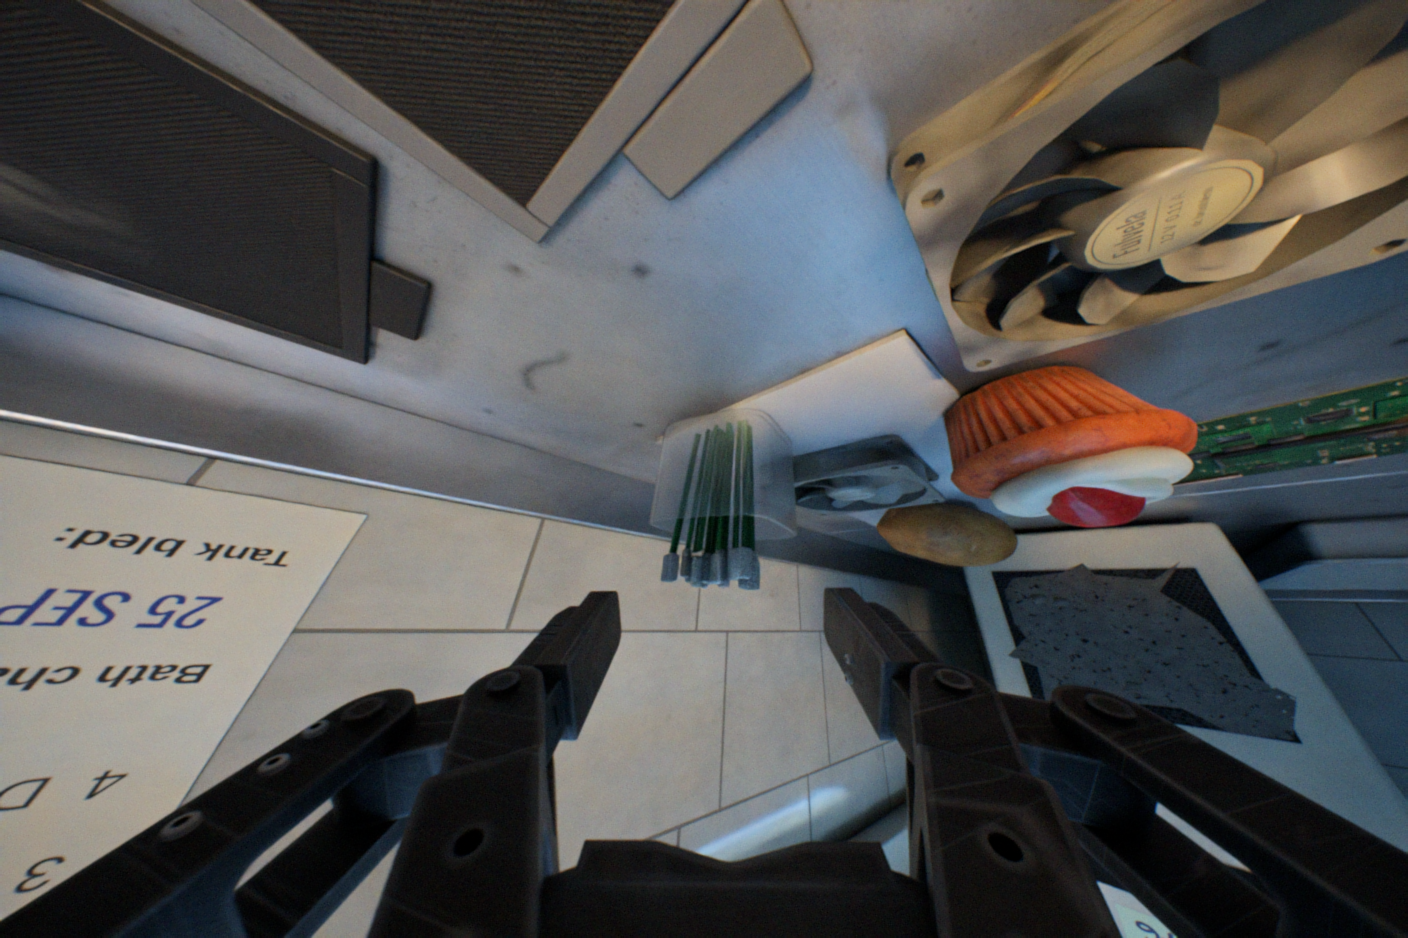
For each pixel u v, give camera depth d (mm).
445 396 202
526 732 54
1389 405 164
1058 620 354
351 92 78
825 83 75
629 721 251
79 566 138
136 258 122
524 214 100
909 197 75
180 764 138
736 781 289
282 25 70
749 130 81
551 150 87
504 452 251
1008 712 60
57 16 69
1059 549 379
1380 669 479
